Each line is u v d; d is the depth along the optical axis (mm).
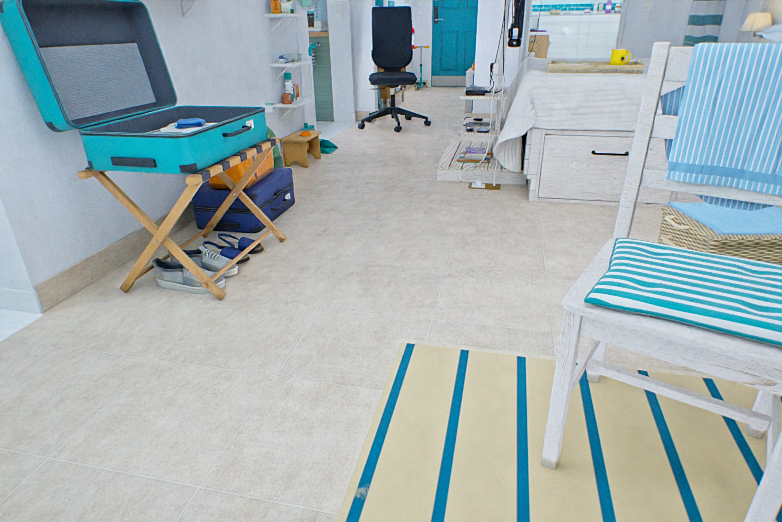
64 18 1833
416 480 1155
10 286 1859
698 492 1114
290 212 2853
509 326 1746
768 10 3978
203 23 2708
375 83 4817
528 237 2468
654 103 1165
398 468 1187
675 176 1164
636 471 1169
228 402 1413
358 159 3962
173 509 1101
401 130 5028
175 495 1134
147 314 1856
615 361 1557
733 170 1105
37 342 1700
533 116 2701
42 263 1867
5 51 1667
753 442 1244
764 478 915
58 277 1926
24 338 1723
